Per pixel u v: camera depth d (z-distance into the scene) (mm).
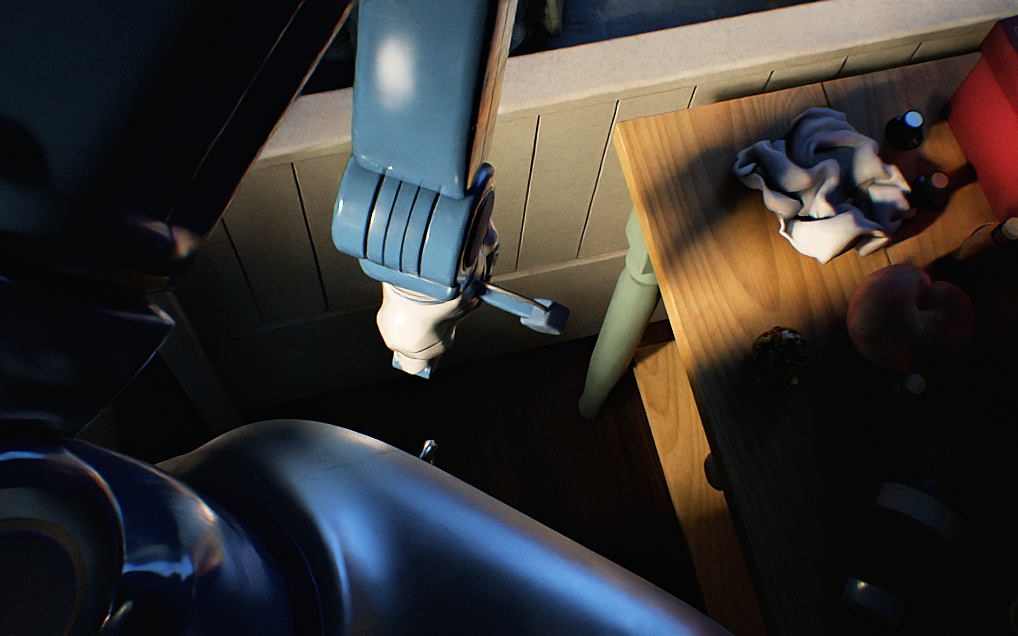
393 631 500
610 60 1062
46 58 318
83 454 446
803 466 941
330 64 1311
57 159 312
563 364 1764
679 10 1361
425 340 741
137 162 319
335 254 1272
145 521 420
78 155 312
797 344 947
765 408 957
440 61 515
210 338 1397
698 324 979
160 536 415
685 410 1521
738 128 1045
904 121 1028
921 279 924
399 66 524
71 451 347
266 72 353
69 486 336
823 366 972
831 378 969
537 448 1717
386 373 1680
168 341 1344
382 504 534
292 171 1085
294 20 352
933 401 966
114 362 344
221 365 1476
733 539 1466
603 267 1486
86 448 449
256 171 1068
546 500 1692
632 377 1763
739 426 950
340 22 378
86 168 312
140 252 332
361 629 490
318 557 499
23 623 342
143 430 1695
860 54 1143
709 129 1043
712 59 1069
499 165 1173
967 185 1038
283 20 347
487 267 822
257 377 1566
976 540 928
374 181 599
